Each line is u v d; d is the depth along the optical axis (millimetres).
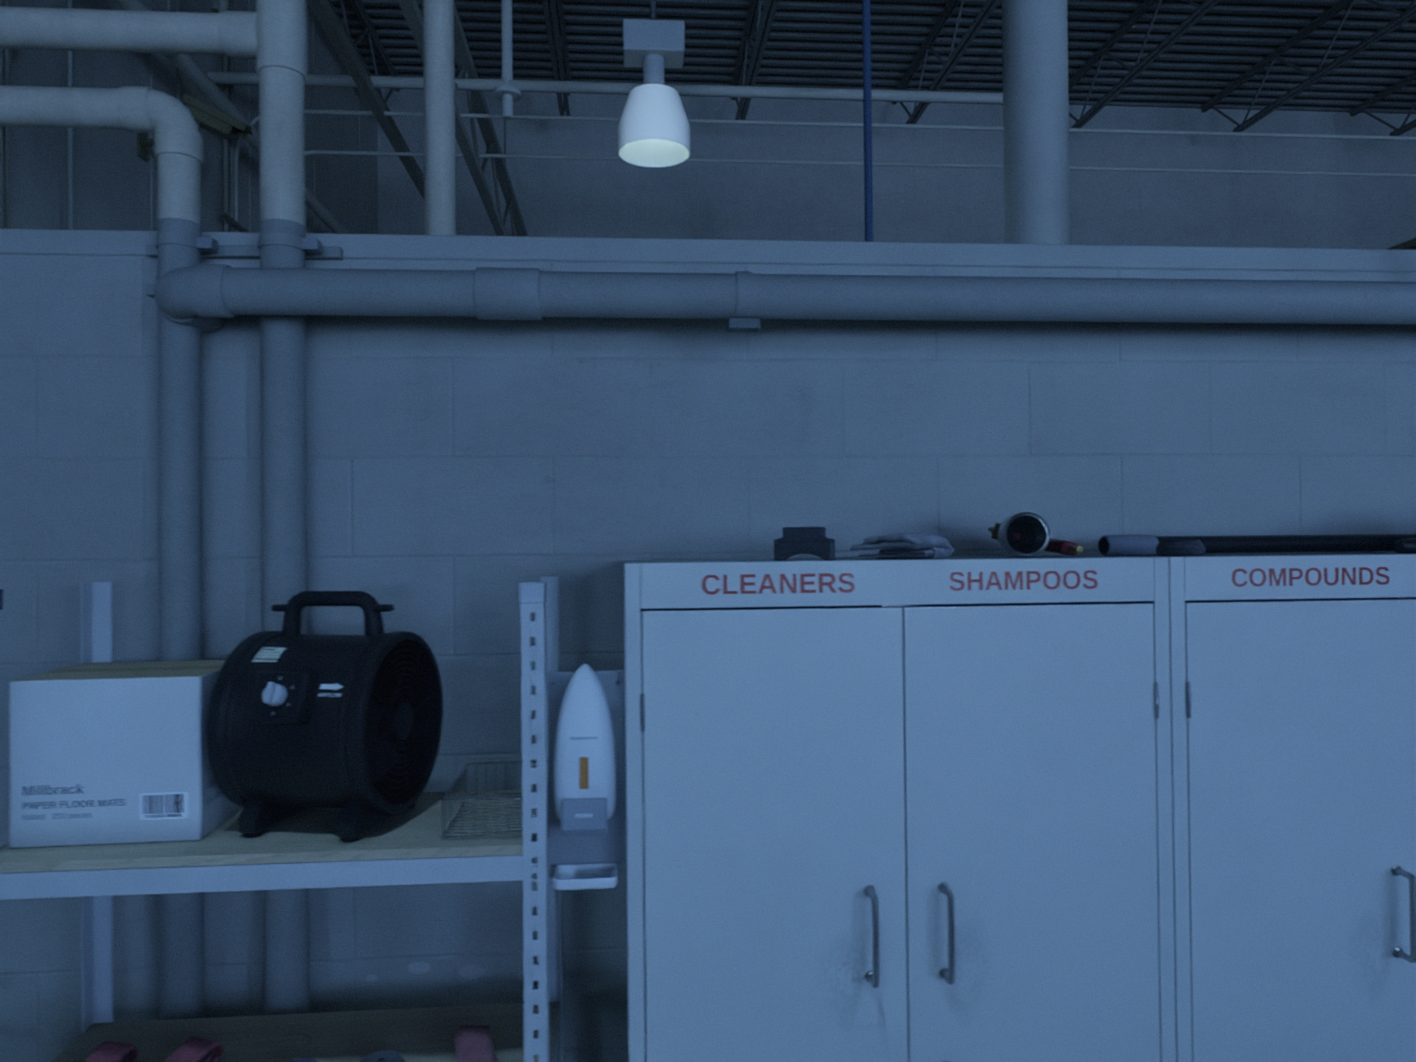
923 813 1622
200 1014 1904
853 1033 1608
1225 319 1968
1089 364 2131
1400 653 1692
